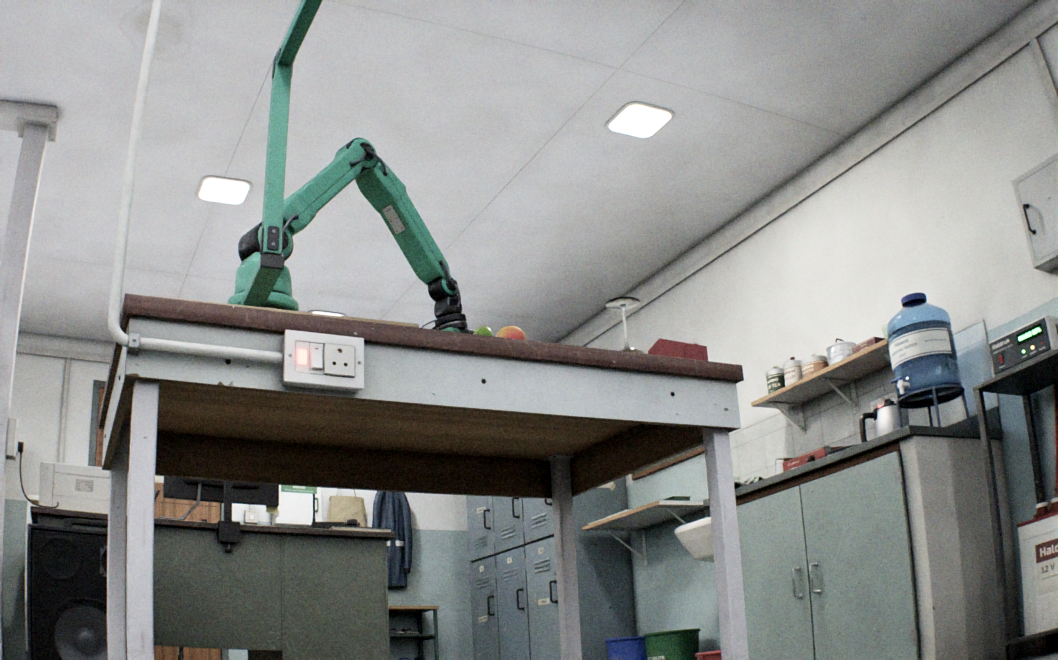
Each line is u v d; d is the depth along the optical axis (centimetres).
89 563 289.7
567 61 359.7
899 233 383.4
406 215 214.1
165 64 343.3
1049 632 249.9
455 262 524.1
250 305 177.1
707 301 503.7
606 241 508.4
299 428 216.1
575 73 367.2
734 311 482.1
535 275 545.3
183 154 404.3
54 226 455.2
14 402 568.6
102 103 362.1
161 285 530.8
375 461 235.1
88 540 293.3
